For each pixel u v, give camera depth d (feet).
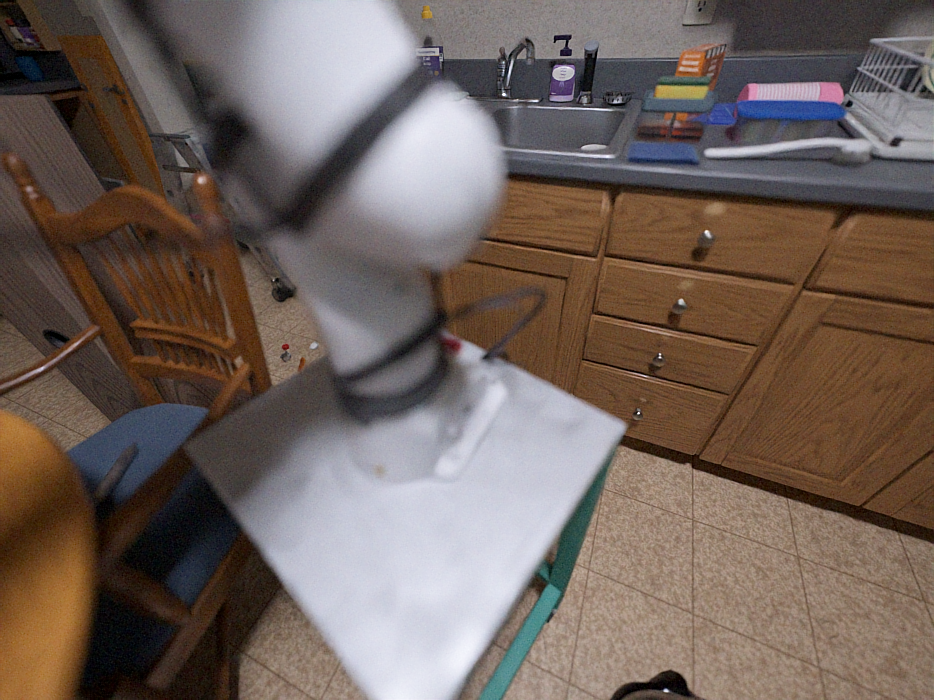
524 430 1.686
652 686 2.785
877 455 3.124
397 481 1.512
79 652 1.189
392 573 1.289
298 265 1.061
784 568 3.459
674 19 3.552
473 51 4.318
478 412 1.731
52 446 1.702
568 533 2.281
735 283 2.749
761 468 3.645
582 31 3.850
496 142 4.044
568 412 1.748
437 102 0.710
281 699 2.952
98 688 1.782
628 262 2.972
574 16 3.807
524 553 1.317
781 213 2.398
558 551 2.486
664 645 3.090
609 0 3.644
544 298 1.591
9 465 1.627
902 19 3.079
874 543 3.587
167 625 1.997
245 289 2.171
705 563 3.507
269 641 3.218
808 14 3.238
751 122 2.674
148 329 2.731
